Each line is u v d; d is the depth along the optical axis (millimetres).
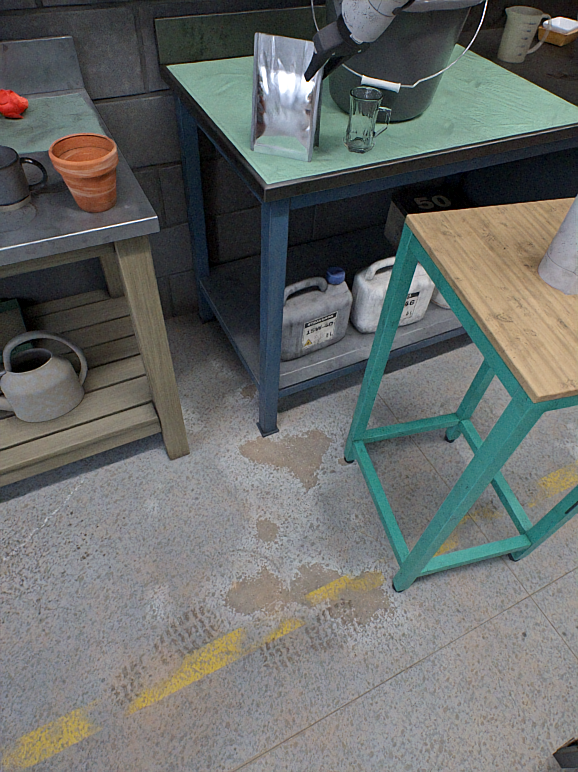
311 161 996
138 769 1070
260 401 1536
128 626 1247
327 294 1464
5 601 1269
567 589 1362
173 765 1077
